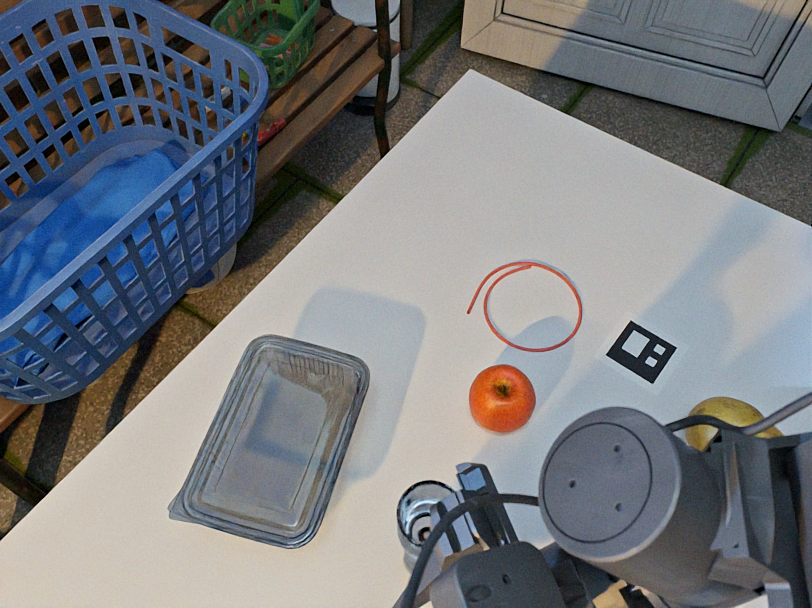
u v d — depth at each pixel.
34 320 1.089
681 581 0.283
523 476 0.682
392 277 0.798
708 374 0.743
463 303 0.782
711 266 0.814
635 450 0.279
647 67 1.916
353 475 0.679
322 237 0.826
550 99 2.020
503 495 0.313
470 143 0.908
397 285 0.793
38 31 1.187
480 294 0.789
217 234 1.206
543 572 0.308
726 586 0.296
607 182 0.878
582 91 2.040
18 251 1.151
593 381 0.736
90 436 1.476
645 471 0.272
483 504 0.306
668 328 0.771
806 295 0.796
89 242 1.155
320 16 1.512
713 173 1.884
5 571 0.631
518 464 0.688
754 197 1.843
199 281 1.548
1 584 0.626
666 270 0.810
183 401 0.716
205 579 0.629
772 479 0.308
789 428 0.714
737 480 0.282
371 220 0.840
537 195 0.865
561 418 0.714
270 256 1.720
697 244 0.830
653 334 0.766
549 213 0.851
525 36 1.976
